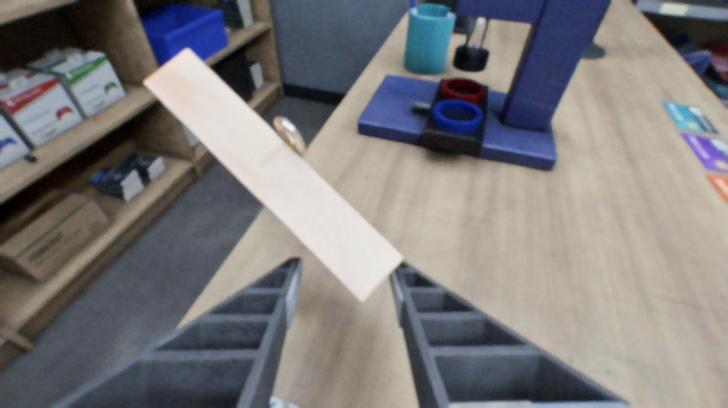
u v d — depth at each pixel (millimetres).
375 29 1928
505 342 91
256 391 70
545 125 446
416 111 471
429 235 351
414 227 359
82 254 1280
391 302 297
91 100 1256
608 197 399
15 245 1120
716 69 1382
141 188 1534
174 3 1710
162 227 1536
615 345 274
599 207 387
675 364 265
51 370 1100
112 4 1209
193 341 92
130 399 77
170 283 1335
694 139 489
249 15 1985
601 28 830
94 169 1557
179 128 1546
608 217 376
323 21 1987
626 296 306
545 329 282
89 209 1288
